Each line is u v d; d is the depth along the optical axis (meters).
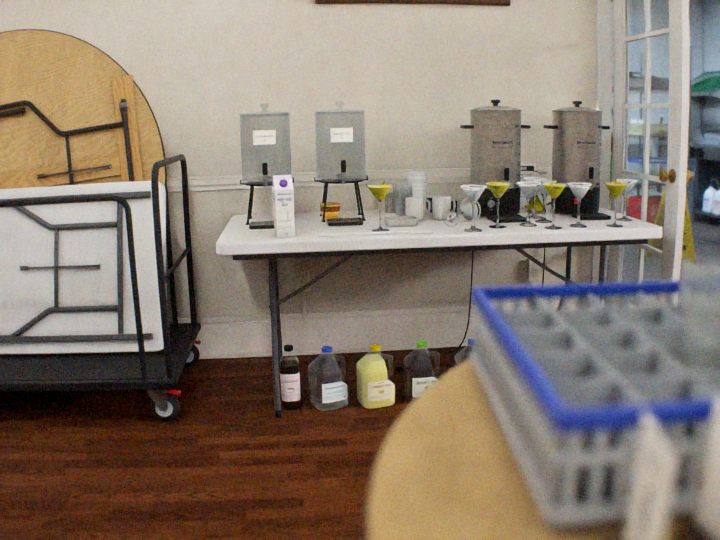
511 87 3.195
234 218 3.044
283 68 3.083
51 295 2.778
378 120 3.173
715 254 5.442
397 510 0.714
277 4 3.018
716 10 7.384
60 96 2.926
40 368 2.610
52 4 2.913
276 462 2.289
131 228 2.390
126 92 2.933
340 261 2.871
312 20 3.048
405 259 3.325
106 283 2.805
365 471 2.219
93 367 2.633
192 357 3.199
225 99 3.088
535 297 1.091
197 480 2.161
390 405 2.735
